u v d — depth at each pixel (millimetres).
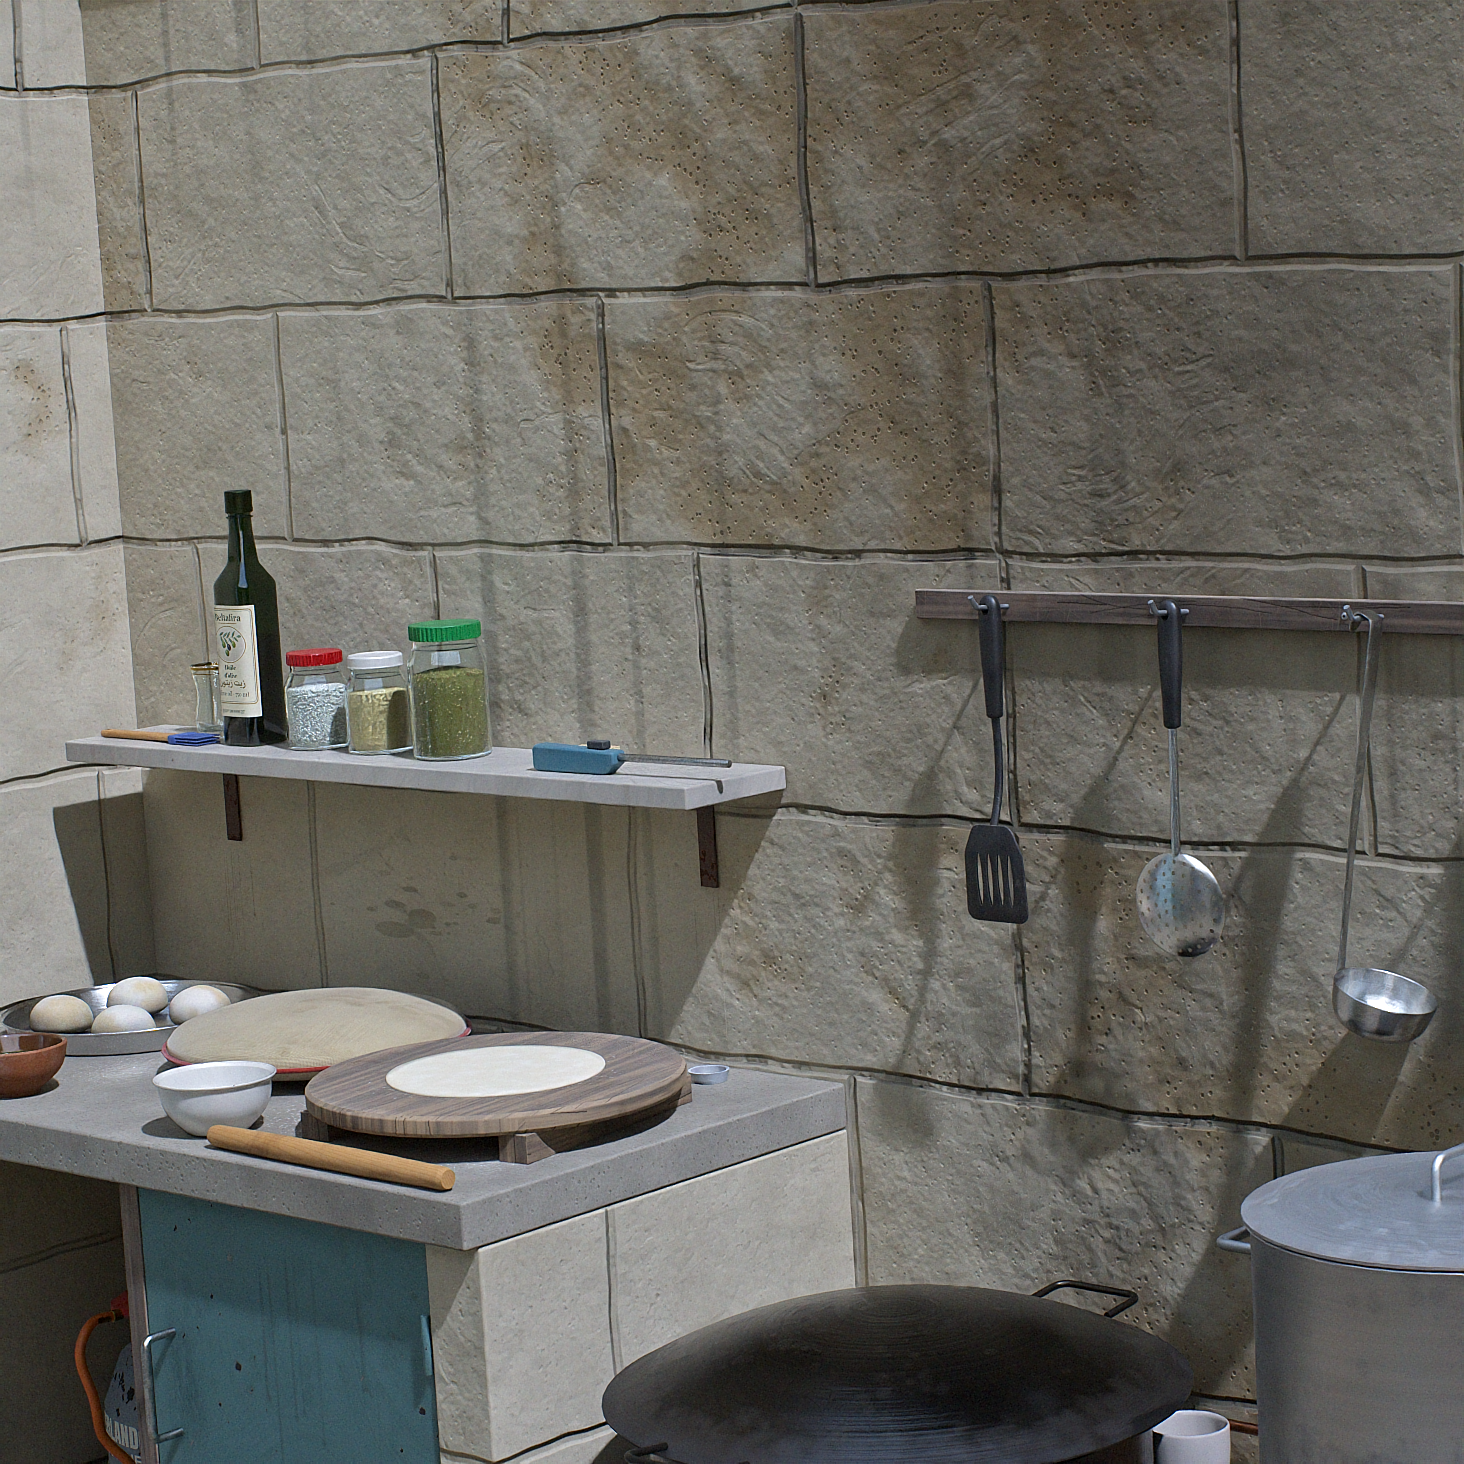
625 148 4069
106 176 4664
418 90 4272
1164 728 3689
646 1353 3822
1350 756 3548
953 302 3794
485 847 4366
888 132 3821
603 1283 3771
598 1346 3770
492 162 4208
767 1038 4105
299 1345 3852
